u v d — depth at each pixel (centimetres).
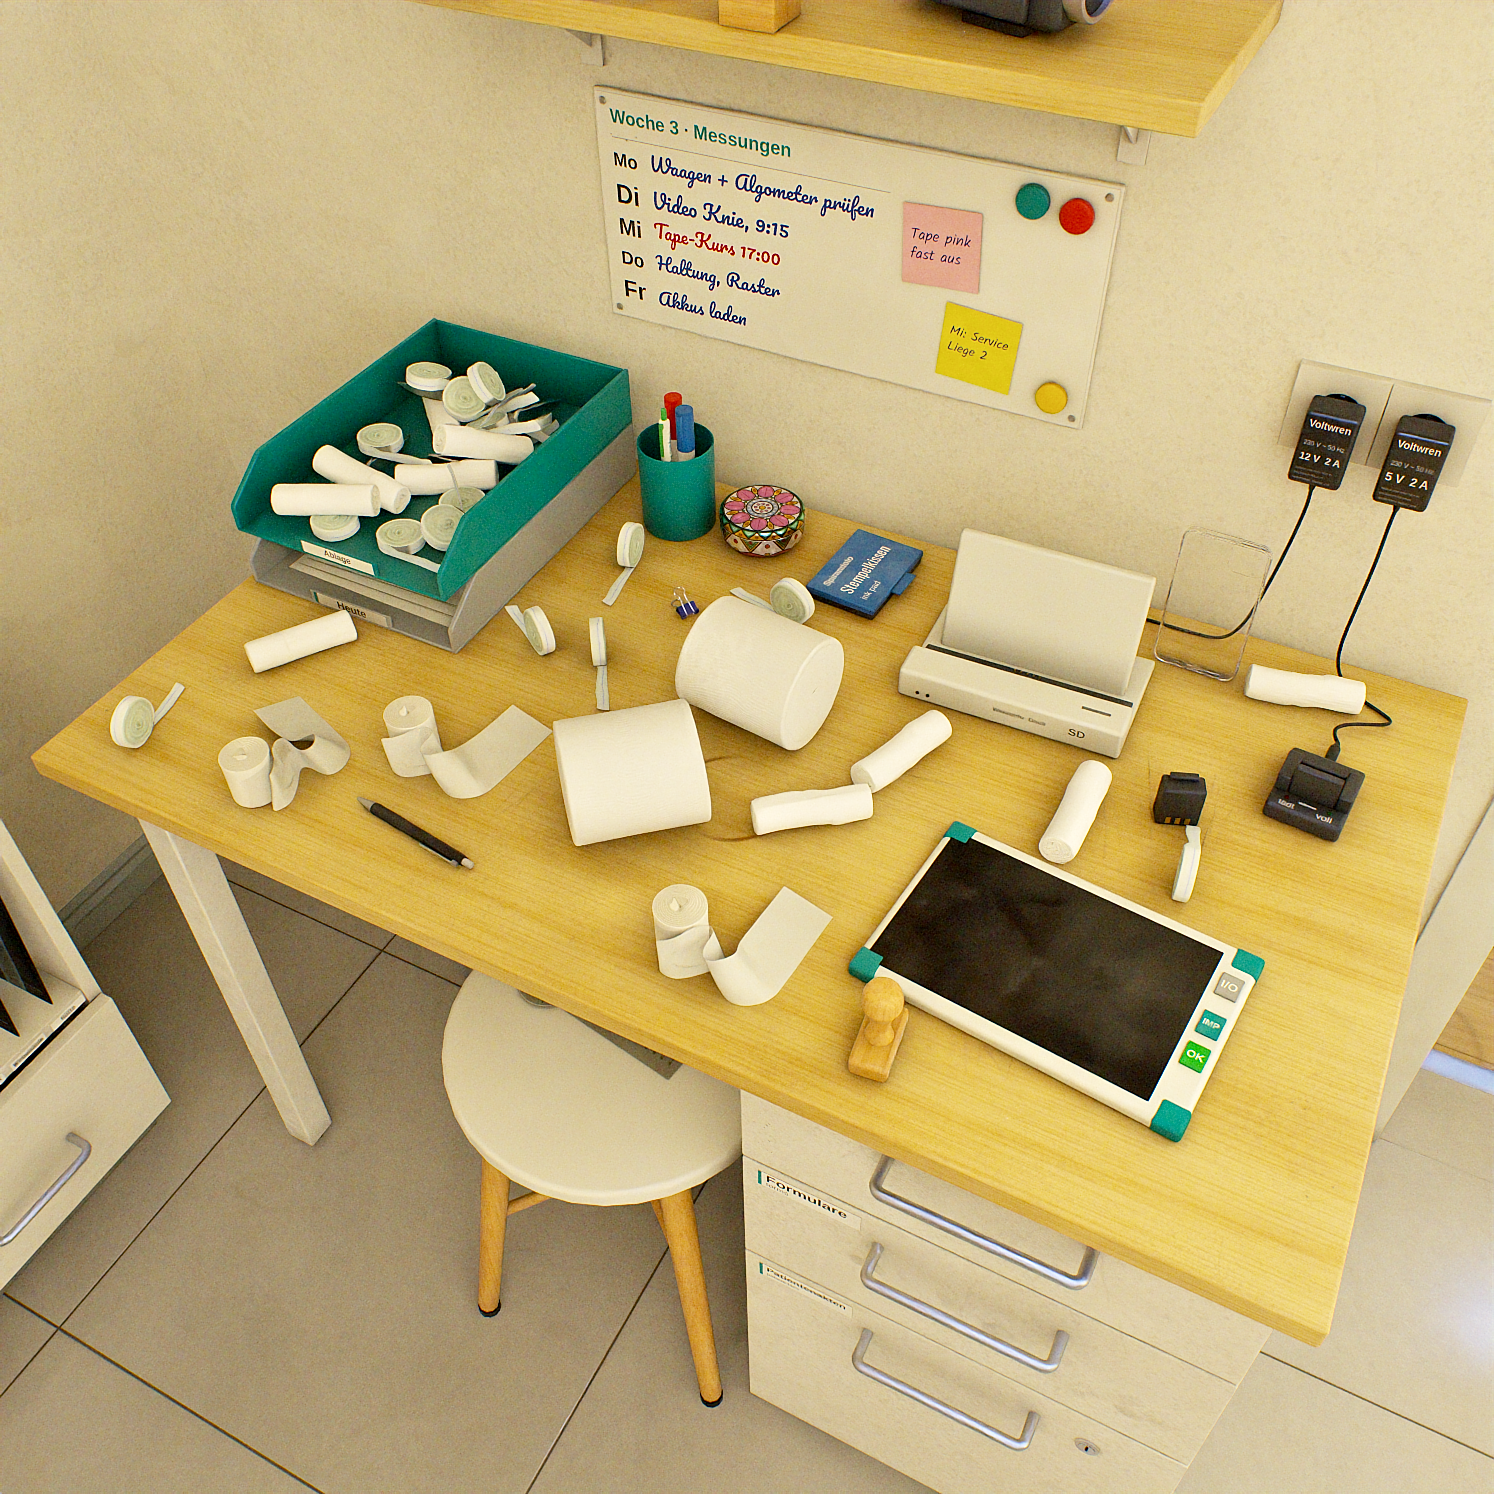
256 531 139.1
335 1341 162.7
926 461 144.5
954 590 131.3
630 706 130.6
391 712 123.5
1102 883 114.9
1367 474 123.4
